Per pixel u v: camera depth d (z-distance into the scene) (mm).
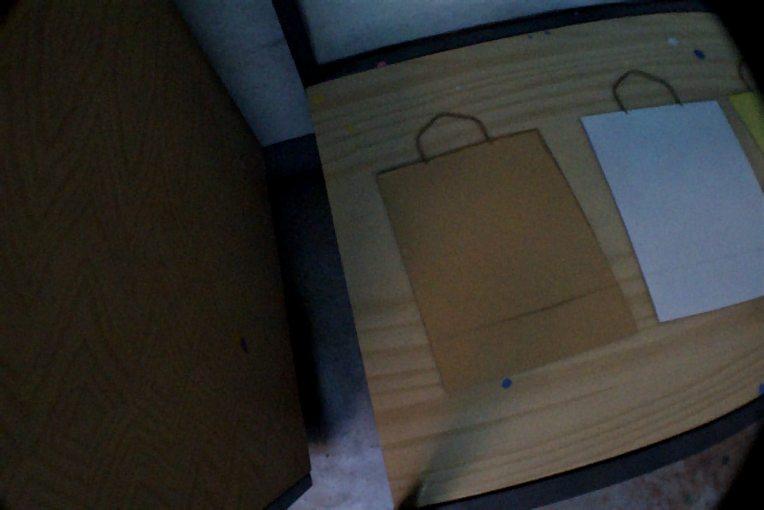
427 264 399
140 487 190
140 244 250
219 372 316
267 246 547
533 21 489
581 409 338
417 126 458
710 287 349
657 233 375
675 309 348
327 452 587
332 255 691
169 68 353
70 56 210
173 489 216
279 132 641
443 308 383
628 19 472
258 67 508
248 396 360
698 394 324
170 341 258
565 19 484
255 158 599
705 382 326
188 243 318
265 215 577
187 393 261
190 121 379
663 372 336
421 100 469
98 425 175
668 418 322
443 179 428
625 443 322
